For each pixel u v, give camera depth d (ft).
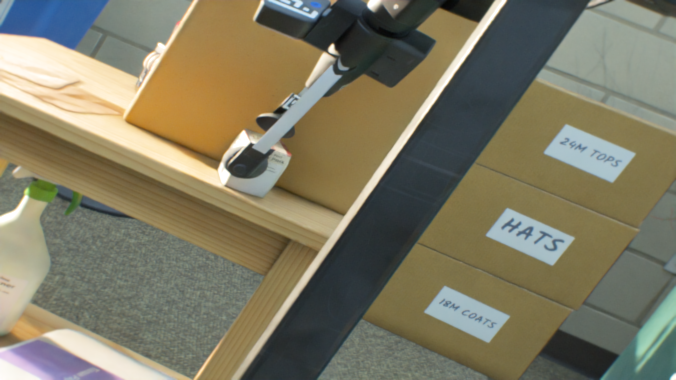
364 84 3.607
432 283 8.321
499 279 8.188
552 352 9.393
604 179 7.948
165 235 8.713
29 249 4.407
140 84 4.606
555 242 8.062
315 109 3.655
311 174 3.684
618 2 8.948
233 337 3.507
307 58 3.643
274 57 3.670
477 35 1.907
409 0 2.820
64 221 8.085
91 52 10.132
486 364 8.275
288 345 2.039
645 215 7.921
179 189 3.425
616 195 7.946
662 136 7.823
